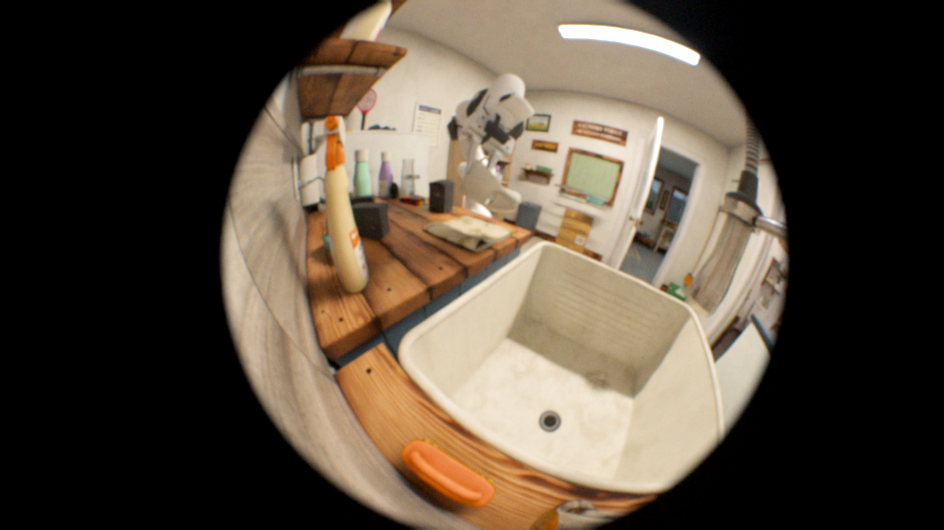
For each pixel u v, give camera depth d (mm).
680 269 1816
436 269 325
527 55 1119
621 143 1777
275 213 91
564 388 445
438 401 142
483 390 420
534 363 524
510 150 342
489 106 278
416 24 472
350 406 98
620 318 502
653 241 4138
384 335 235
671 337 384
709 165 1075
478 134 290
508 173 2549
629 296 468
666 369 322
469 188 341
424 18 418
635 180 1870
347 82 172
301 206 305
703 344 221
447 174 1972
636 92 1137
